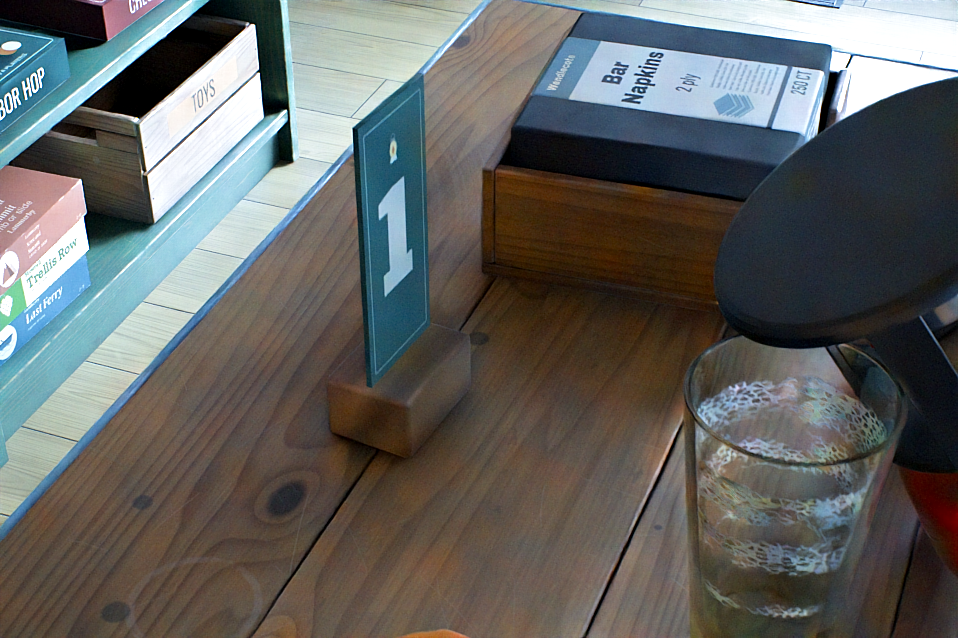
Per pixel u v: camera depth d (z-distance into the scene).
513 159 0.945
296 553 0.789
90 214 2.780
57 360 2.562
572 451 0.849
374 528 0.802
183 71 3.035
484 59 1.214
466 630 0.747
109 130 2.665
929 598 0.763
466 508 0.814
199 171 2.856
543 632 0.746
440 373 0.846
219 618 0.754
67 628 0.749
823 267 0.667
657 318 0.945
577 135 0.925
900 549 0.790
